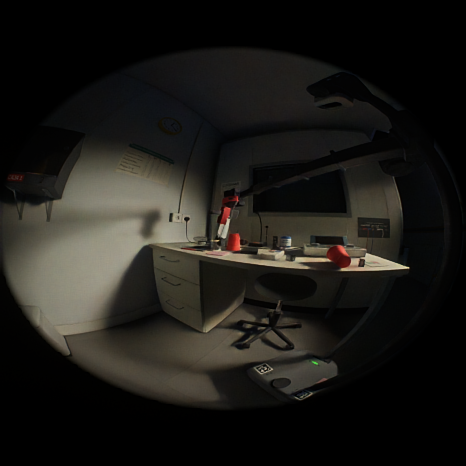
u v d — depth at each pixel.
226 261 0.451
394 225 0.486
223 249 0.705
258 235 1.042
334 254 0.341
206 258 0.494
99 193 0.463
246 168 1.122
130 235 0.663
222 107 0.815
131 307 0.571
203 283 0.552
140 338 0.363
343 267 0.291
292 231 0.916
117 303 0.494
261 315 0.817
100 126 0.260
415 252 0.598
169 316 0.711
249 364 0.261
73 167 0.270
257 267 0.396
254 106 0.772
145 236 0.757
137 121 0.457
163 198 0.862
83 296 0.315
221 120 1.083
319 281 0.774
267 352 0.359
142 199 0.718
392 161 0.104
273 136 0.986
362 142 0.534
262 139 1.045
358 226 0.665
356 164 0.189
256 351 0.379
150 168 0.717
